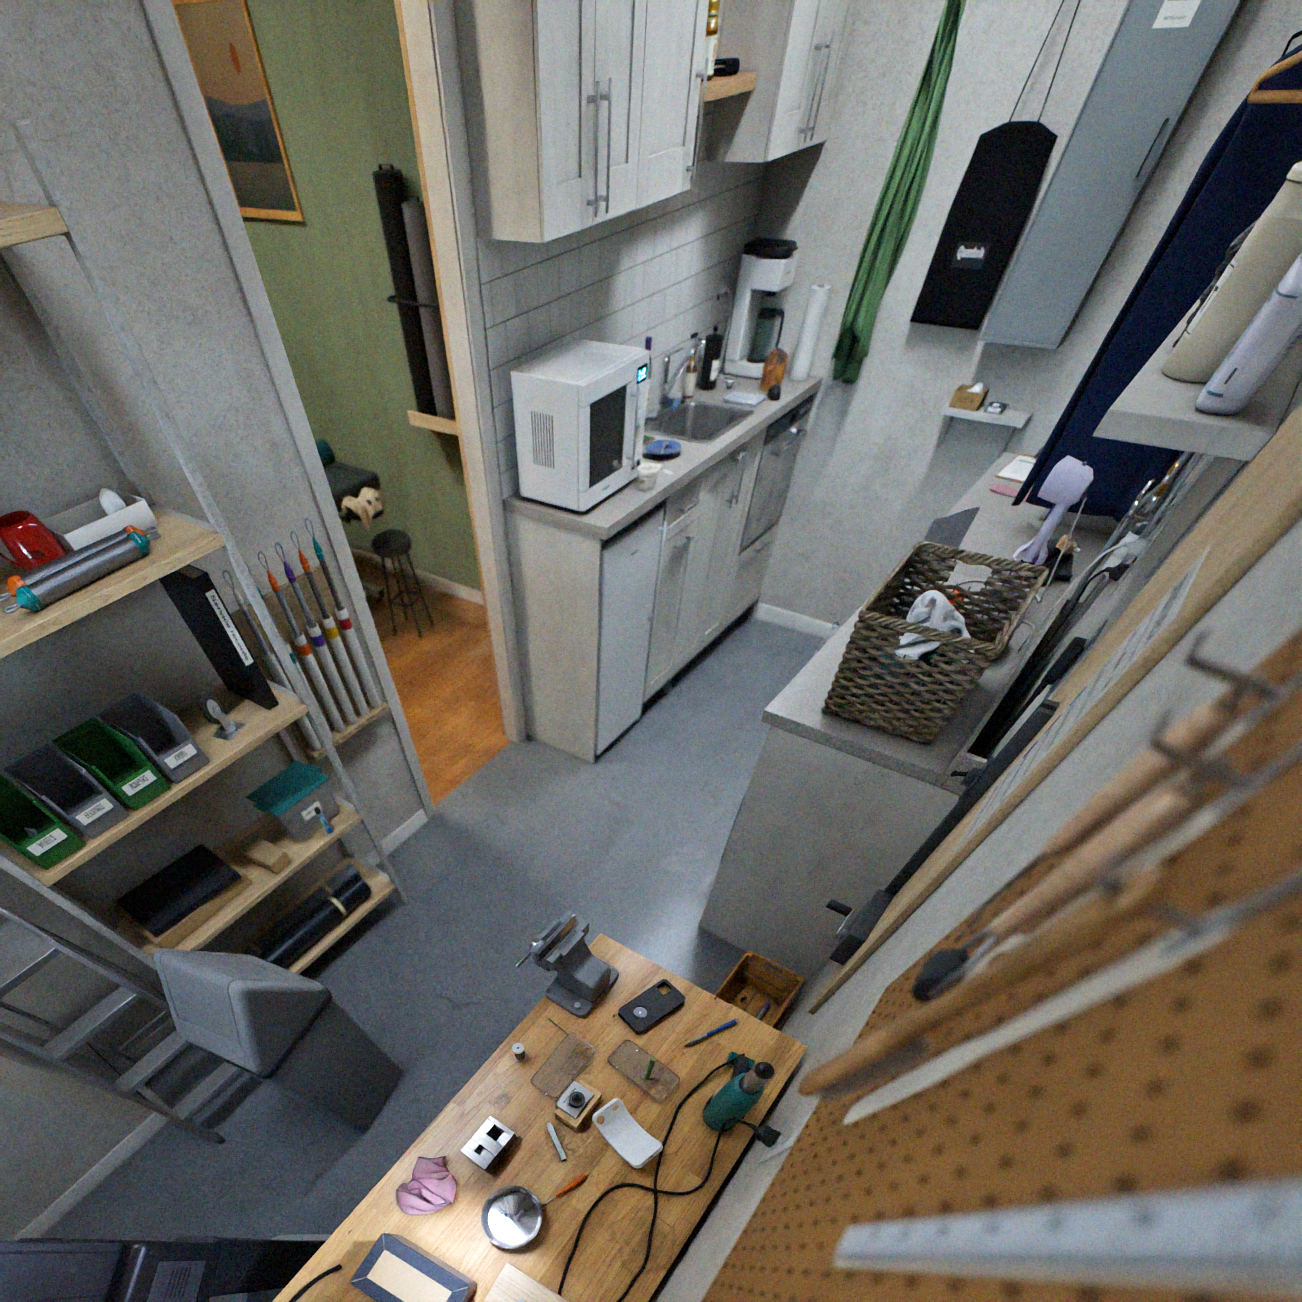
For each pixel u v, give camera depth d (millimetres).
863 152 1844
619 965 991
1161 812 229
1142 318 1266
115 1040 1860
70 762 1192
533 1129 857
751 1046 906
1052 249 1742
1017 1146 202
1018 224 1759
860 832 1411
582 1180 817
